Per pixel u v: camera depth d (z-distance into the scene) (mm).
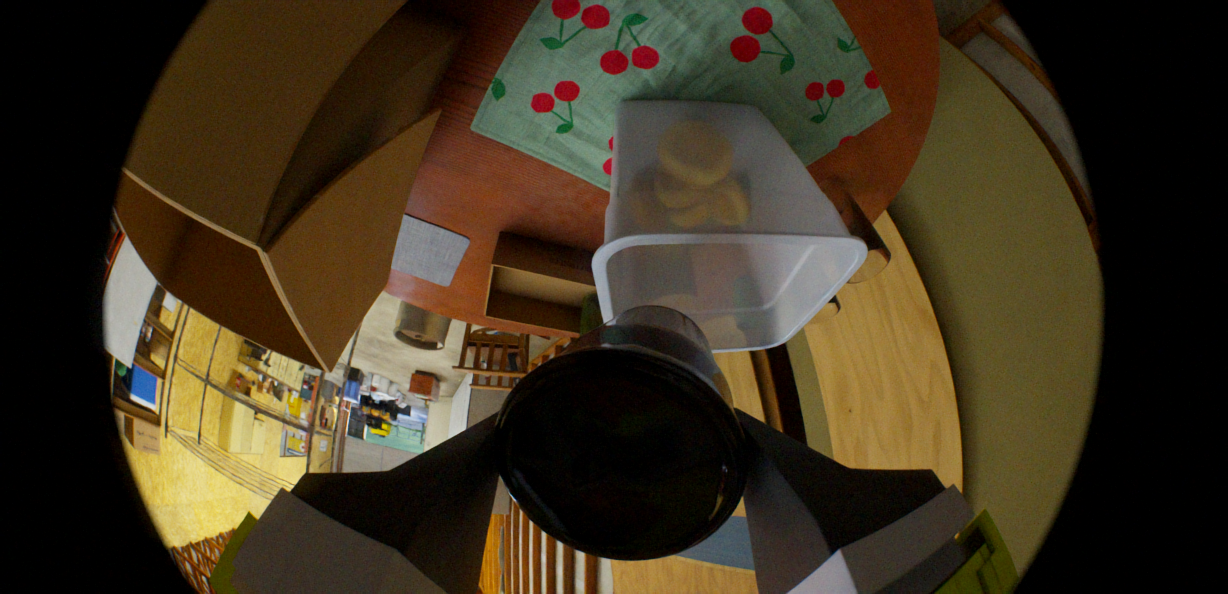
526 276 631
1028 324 210
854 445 619
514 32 228
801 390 846
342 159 130
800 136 321
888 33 147
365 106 123
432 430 6518
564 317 724
